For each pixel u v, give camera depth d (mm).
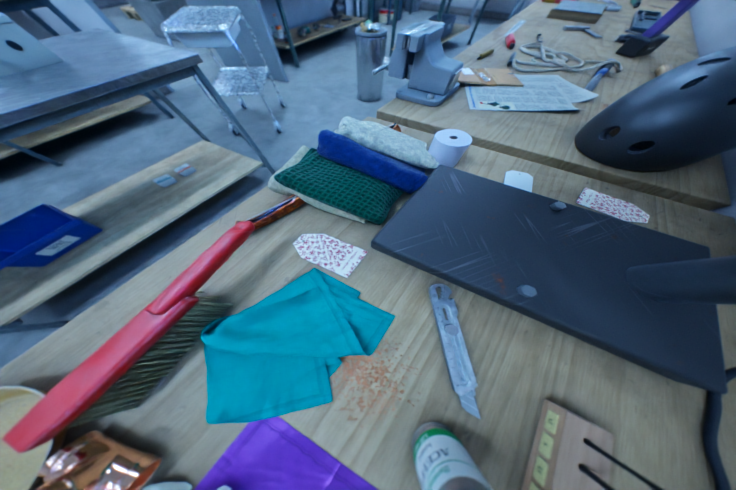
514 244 238
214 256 188
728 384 196
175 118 1941
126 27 3337
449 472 128
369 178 279
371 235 281
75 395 143
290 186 249
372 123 342
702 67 276
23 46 623
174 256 262
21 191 1438
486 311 230
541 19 837
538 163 364
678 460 169
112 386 161
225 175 1274
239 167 1313
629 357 190
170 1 2694
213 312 215
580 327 191
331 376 197
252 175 1543
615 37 727
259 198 315
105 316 223
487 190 283
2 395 178
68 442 171
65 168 1565
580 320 195
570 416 166
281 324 211
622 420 182
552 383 195
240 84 1561
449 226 251
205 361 202
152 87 720
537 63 582
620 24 810
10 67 628
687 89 275
